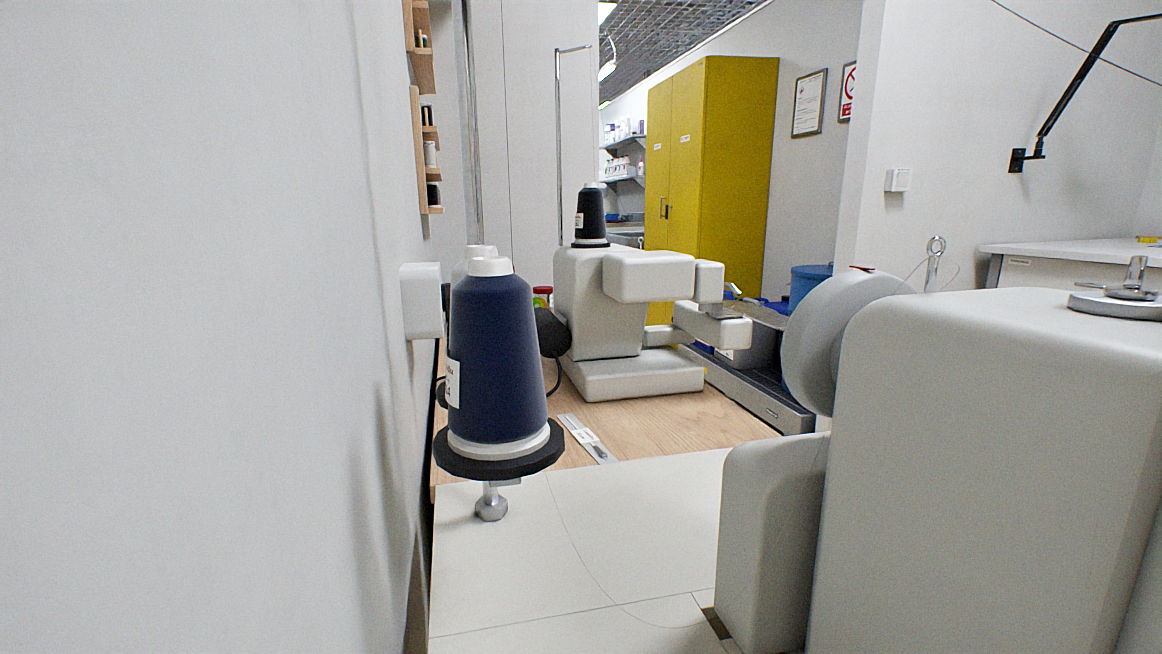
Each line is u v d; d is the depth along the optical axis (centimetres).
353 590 26.4
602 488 56.9
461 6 40.7
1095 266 163.4
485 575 43.9
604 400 86.4
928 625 23.3
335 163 29.4
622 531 49.4
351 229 32.7
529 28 149.4
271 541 16.1
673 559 45.3
